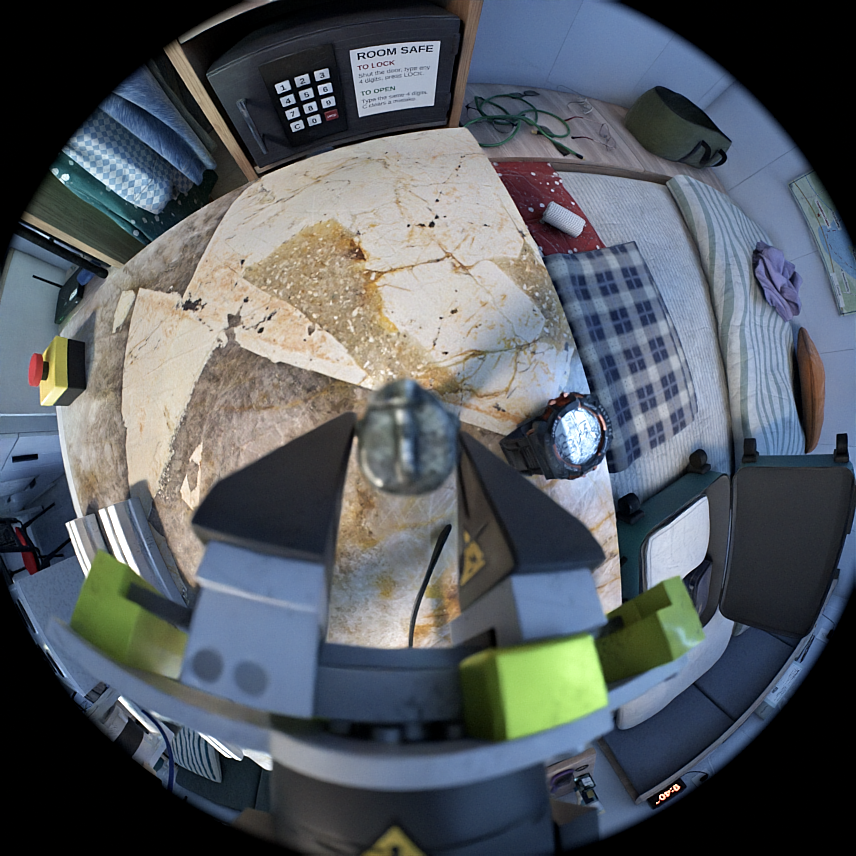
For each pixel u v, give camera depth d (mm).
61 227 119
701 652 462
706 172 564
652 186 553
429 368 220
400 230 217
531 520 64
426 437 53
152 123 113
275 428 212
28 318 250
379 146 214
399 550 219
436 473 53
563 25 224
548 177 527
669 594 52
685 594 53
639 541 432
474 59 401
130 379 199
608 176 547
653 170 536
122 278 194
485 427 223
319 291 213
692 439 559
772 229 450
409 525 220
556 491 228
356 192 214
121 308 196
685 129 359
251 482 51
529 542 56
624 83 410
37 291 269
